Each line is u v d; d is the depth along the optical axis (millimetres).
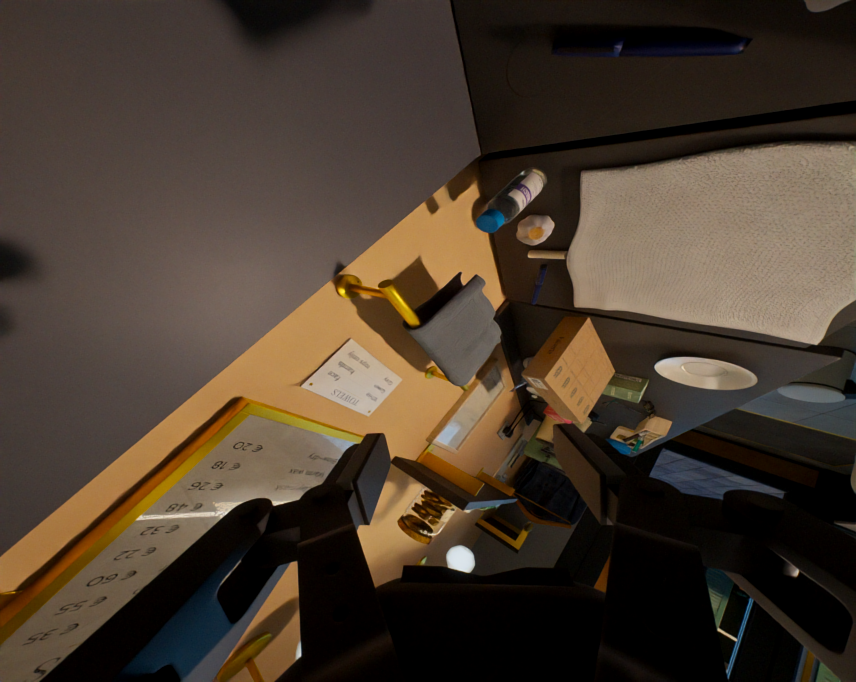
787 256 317
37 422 188
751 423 2046
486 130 350
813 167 246
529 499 2228
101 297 184
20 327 166
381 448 118
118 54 150
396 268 386
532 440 1449
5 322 161
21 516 203
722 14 204
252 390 312
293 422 348
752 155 257
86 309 182
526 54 271
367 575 52
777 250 316
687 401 696
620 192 338
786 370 466
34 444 192
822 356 412
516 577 54
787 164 252
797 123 232
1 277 154
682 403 716
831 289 325
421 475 581
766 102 230
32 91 137
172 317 216
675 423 838
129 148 166
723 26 208
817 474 2130
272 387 328
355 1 212
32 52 133
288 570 521
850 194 251
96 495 248
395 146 286
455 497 535
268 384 323
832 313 347
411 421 614
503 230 482
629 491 70
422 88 279
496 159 377
